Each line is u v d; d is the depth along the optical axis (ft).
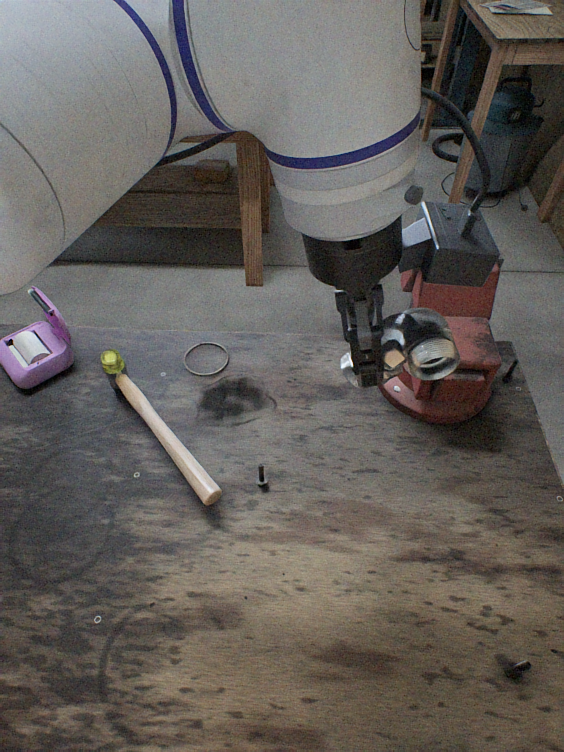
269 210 8.831
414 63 0.832
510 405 2.514
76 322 7.518
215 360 2.786
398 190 0.958
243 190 6.652
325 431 2.442
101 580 1.995
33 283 8.194
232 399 2.595
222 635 1.846
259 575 1.988
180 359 2.800
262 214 8.671
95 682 1.758
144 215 8.167
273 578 1.979
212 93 0.872
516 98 8.227
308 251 1.174
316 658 1.786
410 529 2.096
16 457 2.397
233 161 10.896
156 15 0.797
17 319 7.606
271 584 1.963
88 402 2.612
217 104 0.893
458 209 1.210
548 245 8.463
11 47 0.605
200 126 0.967
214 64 0.825
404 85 0.834
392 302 7.601
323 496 2.210
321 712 1.678
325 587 1.949
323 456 2.348
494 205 9.272
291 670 1.764
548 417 6.085
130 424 2.508
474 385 2.150
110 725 1.673
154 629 1.867
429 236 1.148
